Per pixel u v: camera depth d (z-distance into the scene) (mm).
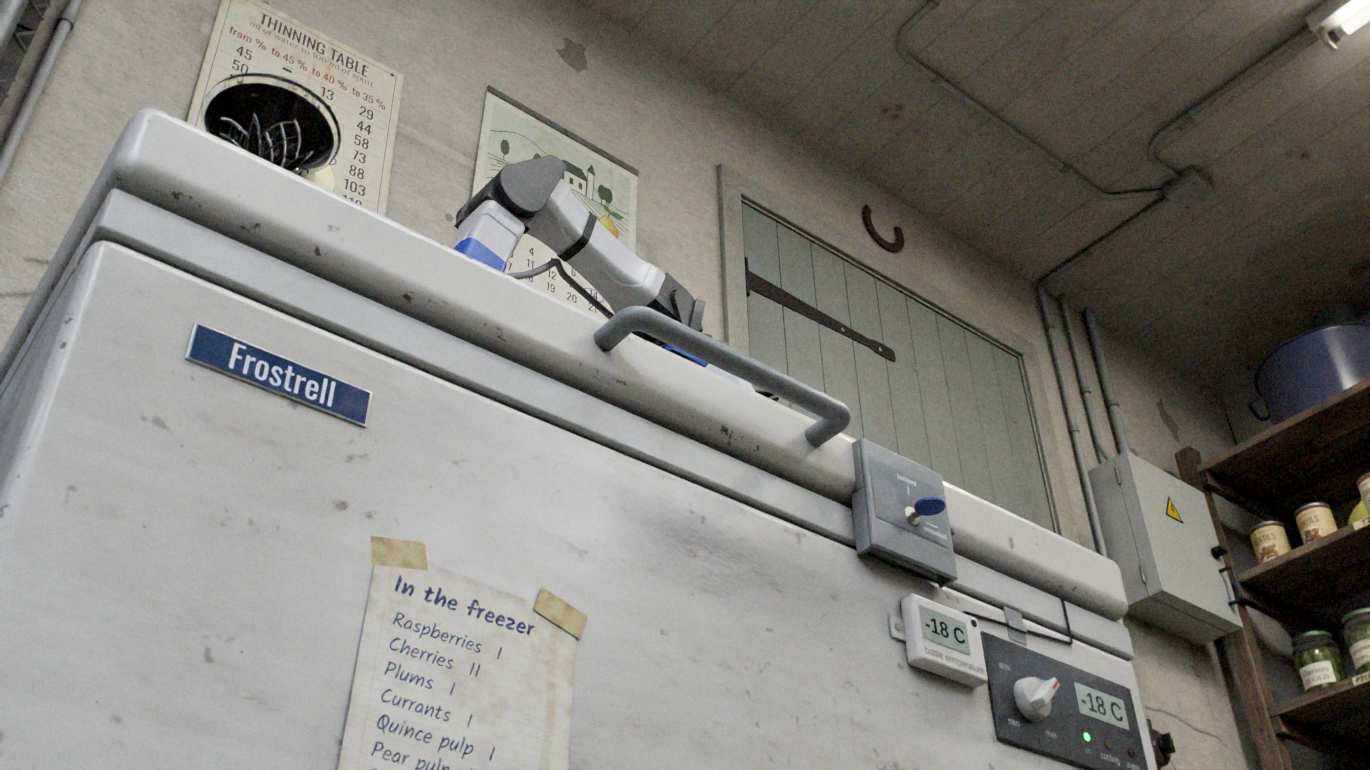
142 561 676
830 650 987
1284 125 2750
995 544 1190
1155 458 3112
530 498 870
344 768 688
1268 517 3110
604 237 1530
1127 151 2809
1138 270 3126
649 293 1528
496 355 917
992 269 3052
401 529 791
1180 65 2617
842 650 995
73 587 646
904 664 1035
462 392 879
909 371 2582
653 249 2243
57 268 867
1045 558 1232
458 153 2042
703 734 864
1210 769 2566
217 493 723
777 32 2545
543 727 783
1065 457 2820
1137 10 2507
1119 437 2996
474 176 2040
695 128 2526
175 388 739
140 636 655
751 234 2463
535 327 942
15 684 605
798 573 1007
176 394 738
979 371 2765
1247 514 3295
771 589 978
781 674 940
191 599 683
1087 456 2888
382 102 1982
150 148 800
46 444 673
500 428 884
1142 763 1175
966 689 1070
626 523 916
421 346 876
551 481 890
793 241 2546
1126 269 3122
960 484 2495
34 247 1484
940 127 2749
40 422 679
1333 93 2678
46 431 677
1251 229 3011
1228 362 3420
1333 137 2778
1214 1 2490
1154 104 2701
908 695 1019
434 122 2042
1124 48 2582
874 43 2568
